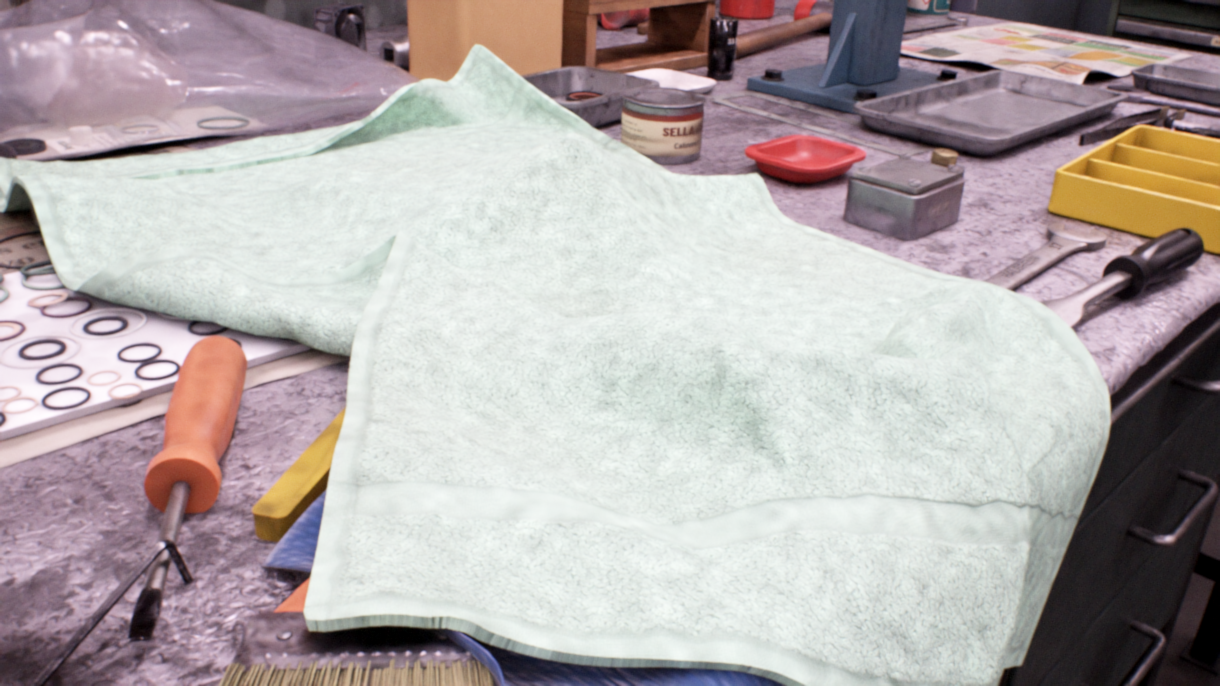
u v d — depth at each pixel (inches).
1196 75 48.75
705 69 47.32
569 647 12.96
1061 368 21.28
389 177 26.74
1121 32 97.86
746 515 15.64
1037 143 38.36
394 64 43.54
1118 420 28.07
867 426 16.86
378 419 17.07
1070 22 115.88
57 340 20.27
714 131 37.64
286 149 32.08
